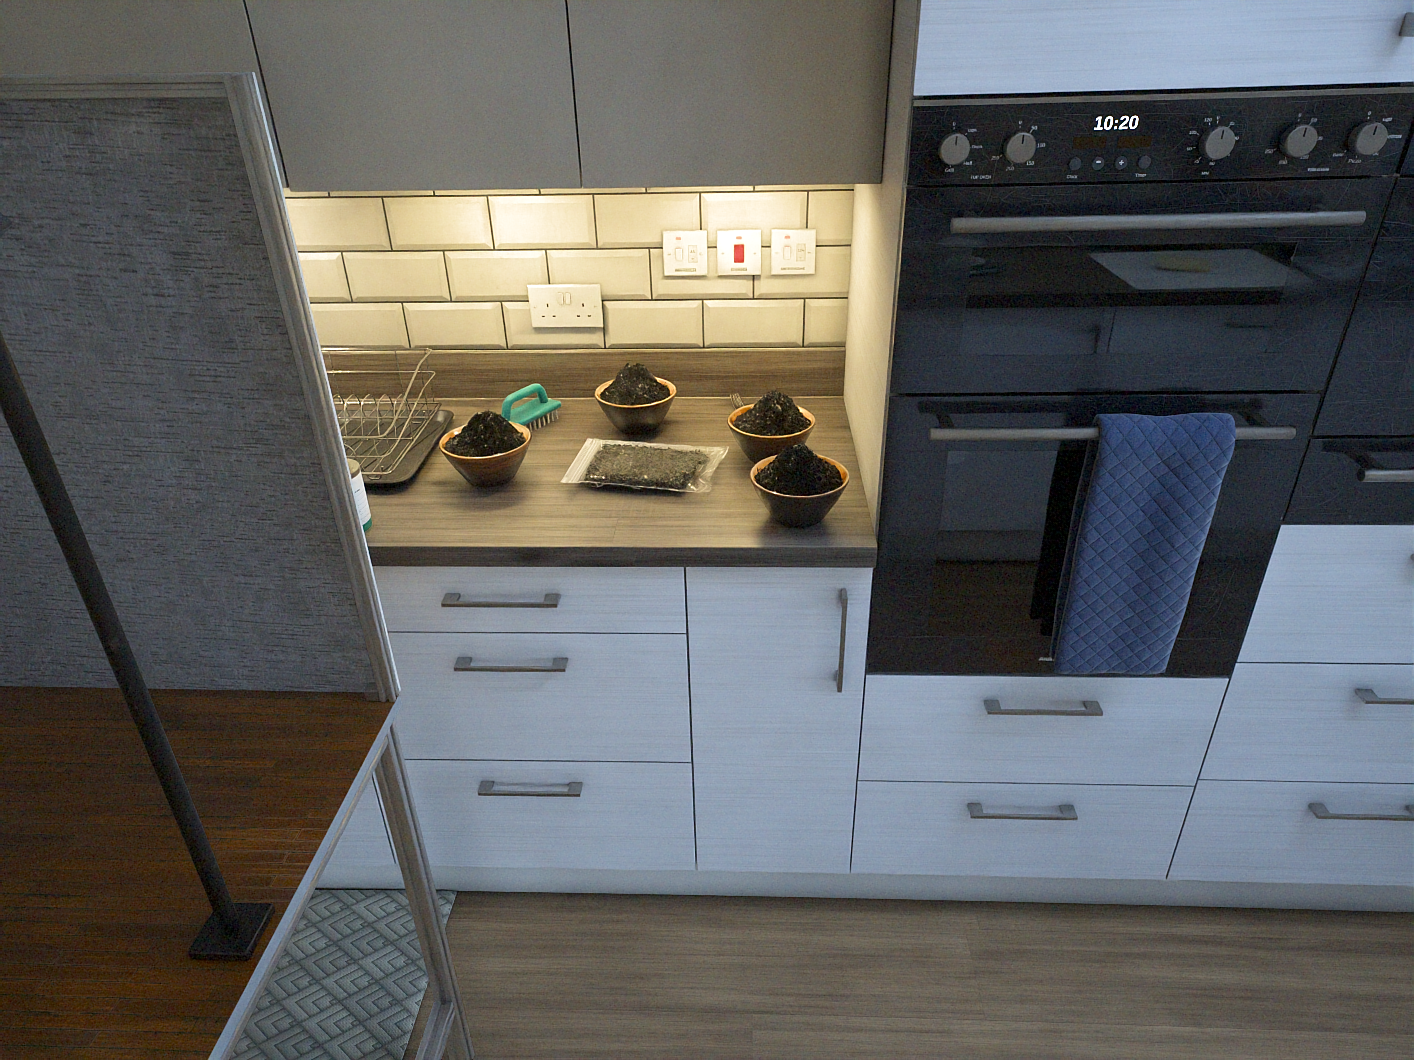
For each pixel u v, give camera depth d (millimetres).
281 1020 1773
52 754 1207
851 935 1905
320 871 1091
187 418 1104
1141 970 1827
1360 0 1091
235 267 1010
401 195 1825
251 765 1181
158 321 1046
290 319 1015
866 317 1592
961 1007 1769
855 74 1339
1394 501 1400
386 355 1972
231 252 1002
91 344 1064
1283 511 1430
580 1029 1748
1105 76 1139
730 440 1804
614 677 1629
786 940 1898
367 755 1193
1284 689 1582
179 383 1082
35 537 1200
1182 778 1690
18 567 1225
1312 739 1633
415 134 1403
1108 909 1946
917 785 1726
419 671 1640
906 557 1483
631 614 1561
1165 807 1727
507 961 1872
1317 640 1531
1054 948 1871
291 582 1212
